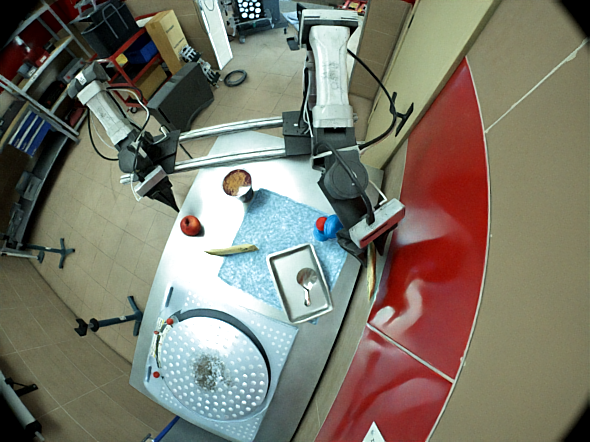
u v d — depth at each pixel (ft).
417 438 0.422
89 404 2.146
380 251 1.380
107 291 4.624
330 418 1.120
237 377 1.583
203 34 5.036
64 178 5.625
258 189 2.173
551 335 0.226
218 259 2.011
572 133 0.251
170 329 1.737
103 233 5.058
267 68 6.565
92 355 3.419
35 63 3.155
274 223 2.086
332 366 1.657
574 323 0.187
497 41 0.525
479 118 0.693
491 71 0.591
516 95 0.452
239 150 2.307
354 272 1.982
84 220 5.165
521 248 0.390
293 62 6.652
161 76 5.680
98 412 2.124
